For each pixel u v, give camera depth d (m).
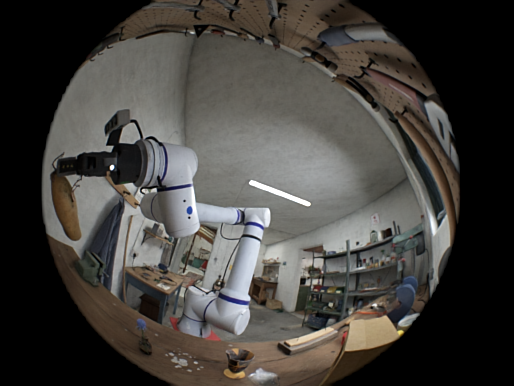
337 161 1.318
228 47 0.596
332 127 1.012
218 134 1.389
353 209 2.041
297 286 2.827
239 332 0.327
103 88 0.167
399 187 1.139
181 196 0.267
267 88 0.882
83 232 0.243
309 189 1.864
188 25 0.159
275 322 1.716
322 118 0.976
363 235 1.665
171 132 1.110
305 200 2.125
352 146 1.090
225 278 2.572
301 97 0.877
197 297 0.449
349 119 0.875
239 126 1.261
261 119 1.150
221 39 0.527
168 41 0.322
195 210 0.309
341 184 1.603
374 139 0.902
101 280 0.243
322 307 1.428
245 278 0.518
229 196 2.532
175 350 0.103
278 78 0.786
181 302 1.722
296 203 2.260
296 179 1.750
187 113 1.188
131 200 0.768
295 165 1.547
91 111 0.170
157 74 0.489
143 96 0.503
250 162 1.671
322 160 1.374
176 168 0.252
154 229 1.132
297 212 2.532
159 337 0.127
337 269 1.889
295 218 2.782
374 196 1.587
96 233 0.370
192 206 0.296
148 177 0.189
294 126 1.132
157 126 0.837
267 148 1.432
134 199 0.810
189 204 0.286
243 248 0.621
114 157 0.098
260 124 1.199
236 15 0.095
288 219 2.891
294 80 0.768
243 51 0.624
